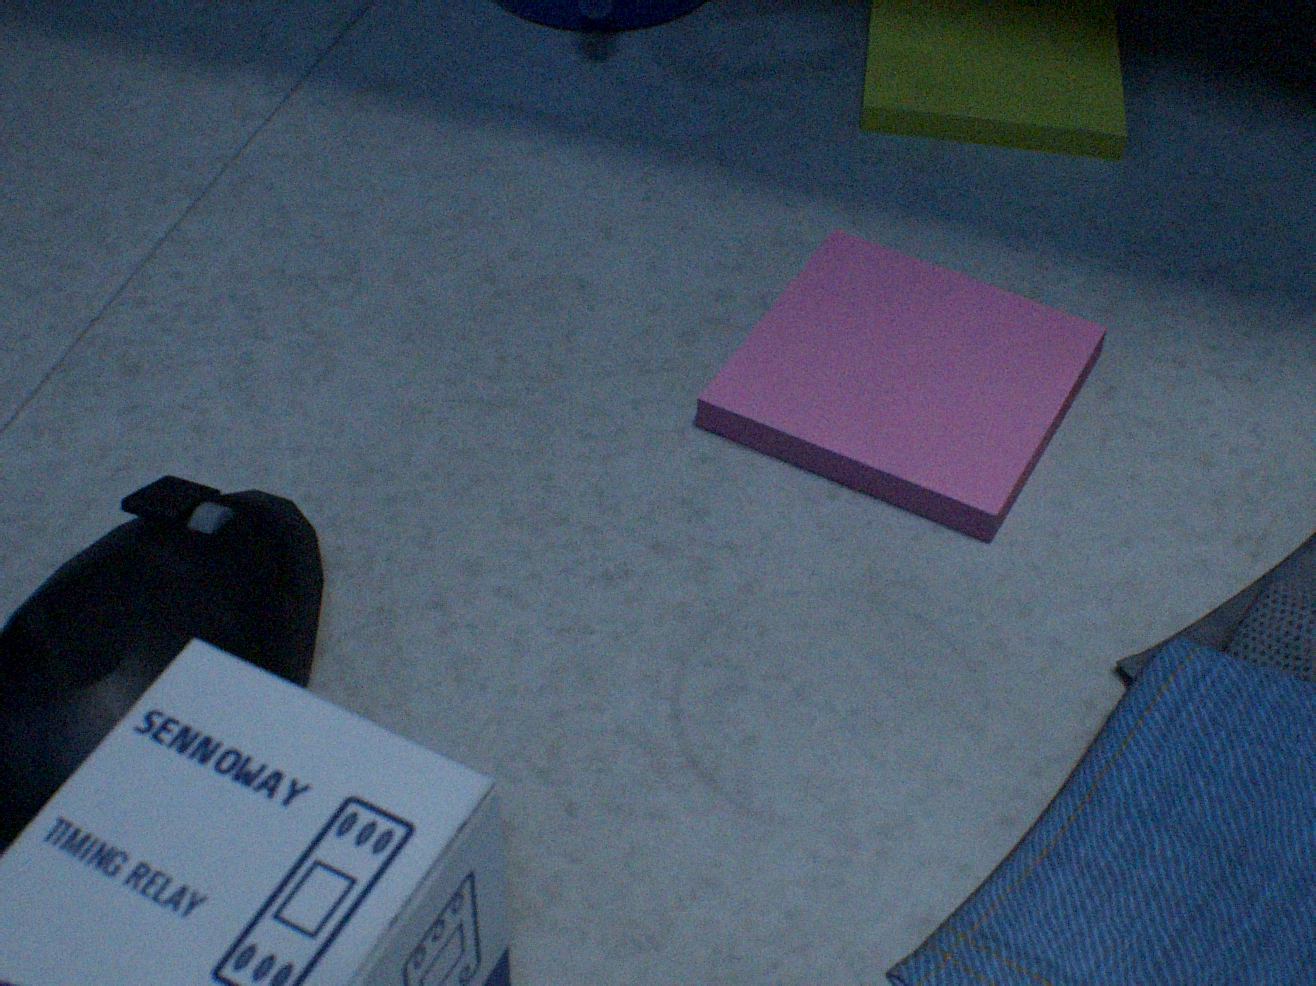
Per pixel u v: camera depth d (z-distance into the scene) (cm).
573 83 57.6
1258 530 45.6
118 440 46.3
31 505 44.7
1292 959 34.9
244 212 52.7
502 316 50.0
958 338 48.6
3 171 53.8
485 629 42.6
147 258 51.5
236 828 29.6
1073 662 42.6
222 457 46.0
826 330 48.6
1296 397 49.1
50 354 48.4
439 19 59.9
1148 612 43.7
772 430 46.2
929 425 46.4
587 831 39.0
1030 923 37.1
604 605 43.3
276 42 58.8
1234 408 48.6
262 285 50.5
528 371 48.5
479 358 48.8
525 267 51.4
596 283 51.0
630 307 50.4
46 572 43.3
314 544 42.4
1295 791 37.0
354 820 29.8
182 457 46.0
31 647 36.9
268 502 42.4
